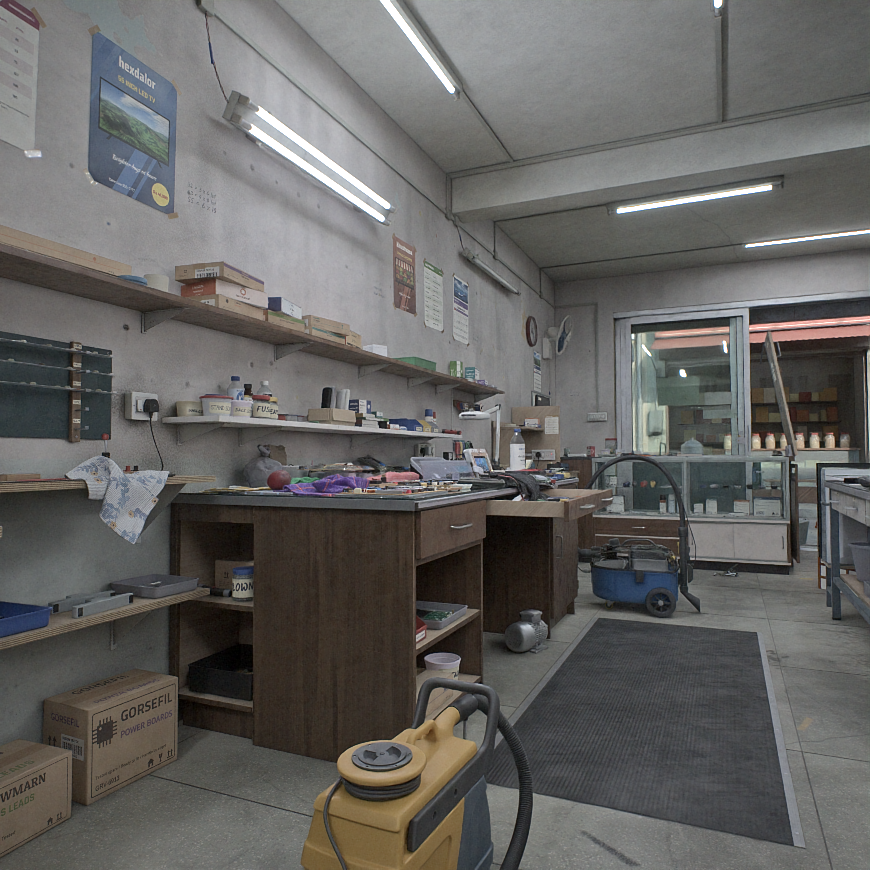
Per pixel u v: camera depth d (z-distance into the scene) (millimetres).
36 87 1856
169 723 1979
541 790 1811
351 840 1079
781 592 4447
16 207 1800
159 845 1562
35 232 1848
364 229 3546
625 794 1788
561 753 2037
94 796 1757
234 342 2592
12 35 1795
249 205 2686
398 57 3271
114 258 2087
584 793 1793
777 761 1979
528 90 3568
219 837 1594
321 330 2795
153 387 2221
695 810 1707
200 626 2380
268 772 1923
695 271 6898
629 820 1663
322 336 2802
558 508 2347
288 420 2595
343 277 3342
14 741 1742
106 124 2066
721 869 1465
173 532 2263
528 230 5772
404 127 3964
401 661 1902
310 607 2031
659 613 3754
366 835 1071
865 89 3568
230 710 2186
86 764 1742
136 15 2180
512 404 5959
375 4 2888
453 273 4700
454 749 1304
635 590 3824
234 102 2486
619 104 3713
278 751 2060
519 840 1398
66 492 1923
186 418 2206
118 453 2089
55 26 1913
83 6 1999
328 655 2001
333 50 3213
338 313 3294
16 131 1801
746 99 3665
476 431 5089
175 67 2333
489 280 5426
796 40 3146
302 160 2853
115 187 2093
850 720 2289
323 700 2003
